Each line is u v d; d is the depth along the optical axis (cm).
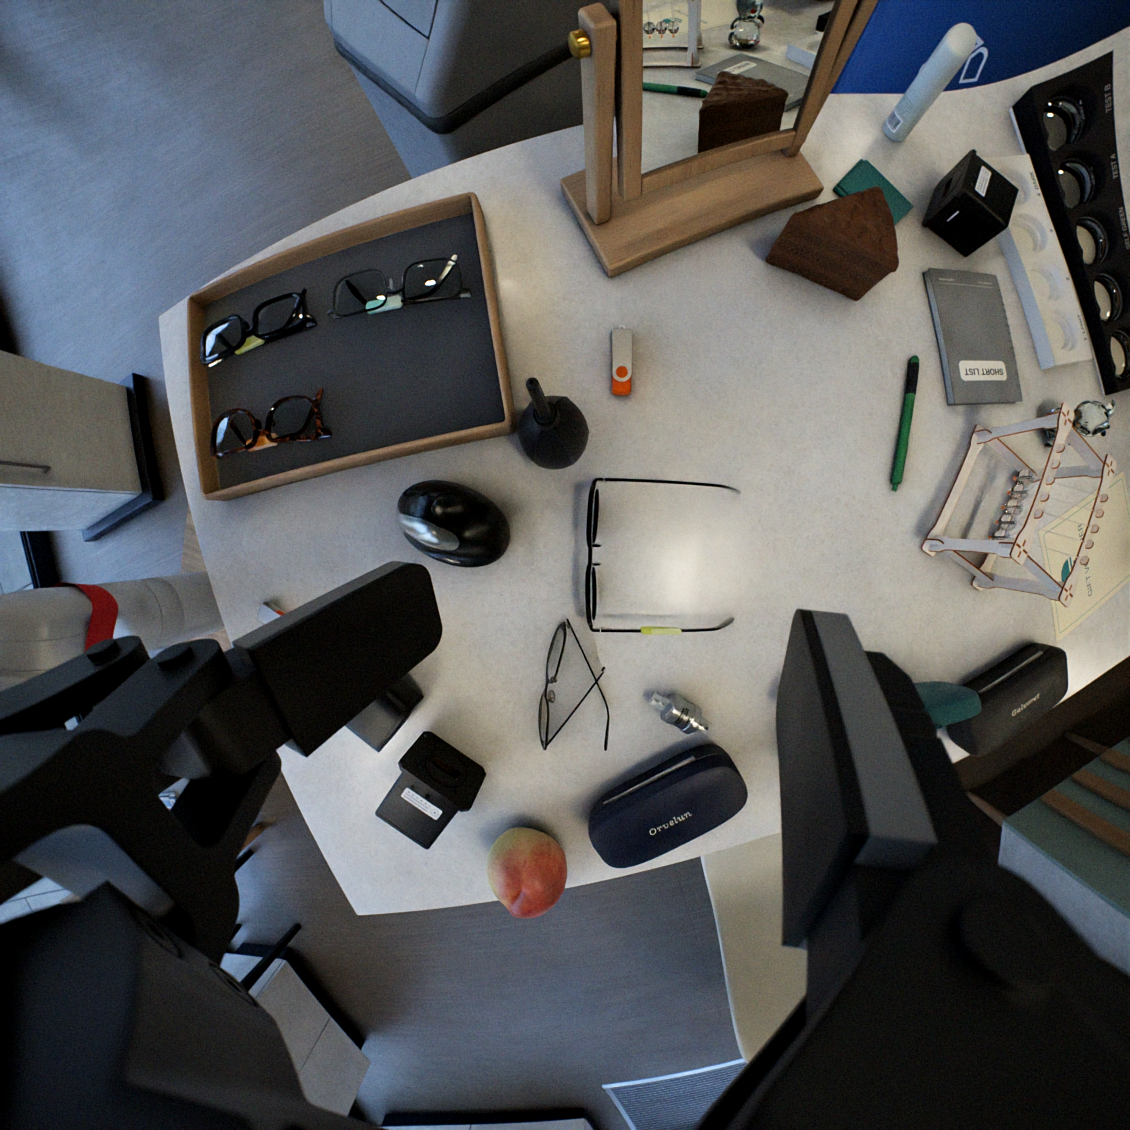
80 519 101.4
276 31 96.8
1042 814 84.9
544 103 51.2
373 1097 140.3
